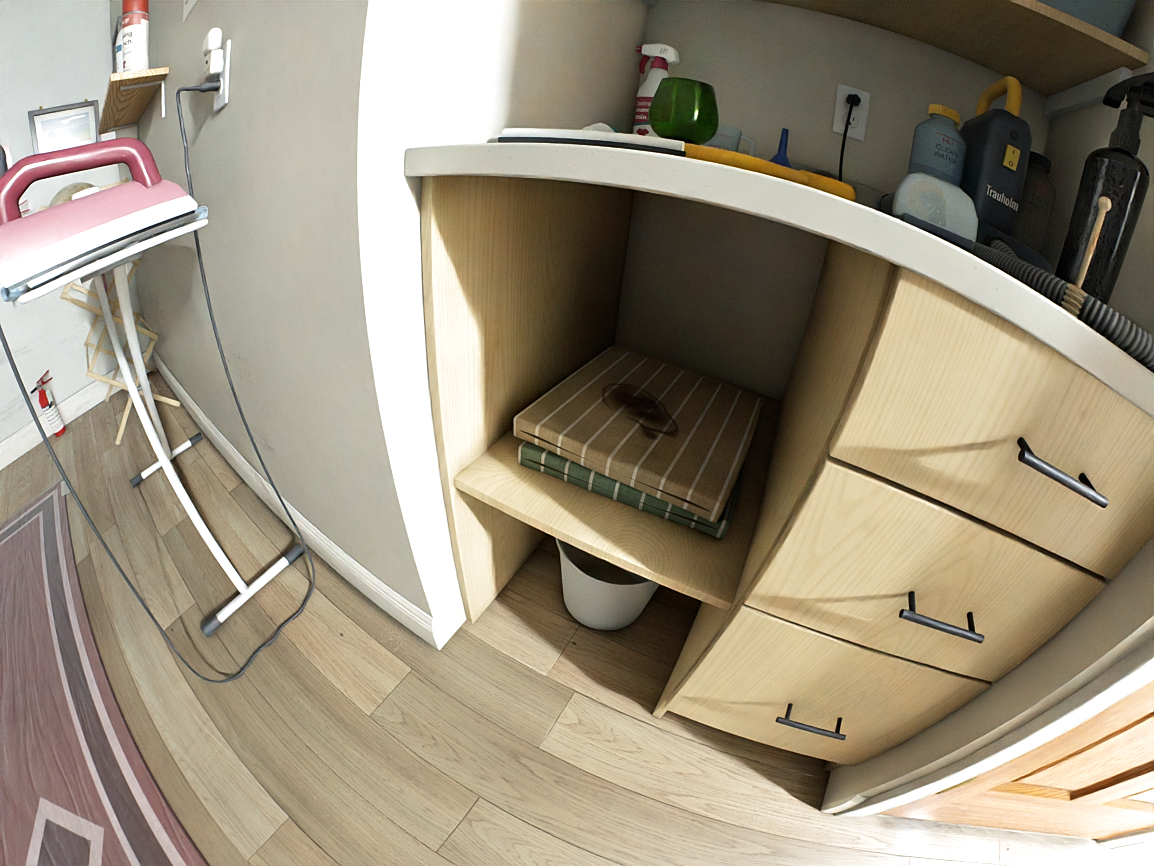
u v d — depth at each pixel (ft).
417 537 2.095
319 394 1.816
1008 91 0.836
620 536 1.908
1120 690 0.437
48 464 2.971
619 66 2.070
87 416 4.026
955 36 0.993
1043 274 0.668
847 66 1.642
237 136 1.283
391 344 1.528
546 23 1.385
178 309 2.929
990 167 1.089
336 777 1.753
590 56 1.785
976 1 0.645
